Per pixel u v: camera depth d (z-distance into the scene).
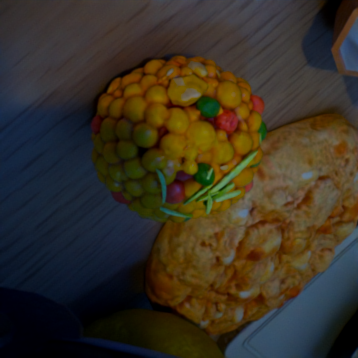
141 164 0.212
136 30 0.223
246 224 0.287
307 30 0.271
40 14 0.199
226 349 0.379
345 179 0.308
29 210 0.242
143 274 0.305
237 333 0.378
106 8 0.211
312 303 0.406
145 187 0.214
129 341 0.269
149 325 0.277
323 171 0.298
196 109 0.214
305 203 0.299
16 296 0.069
